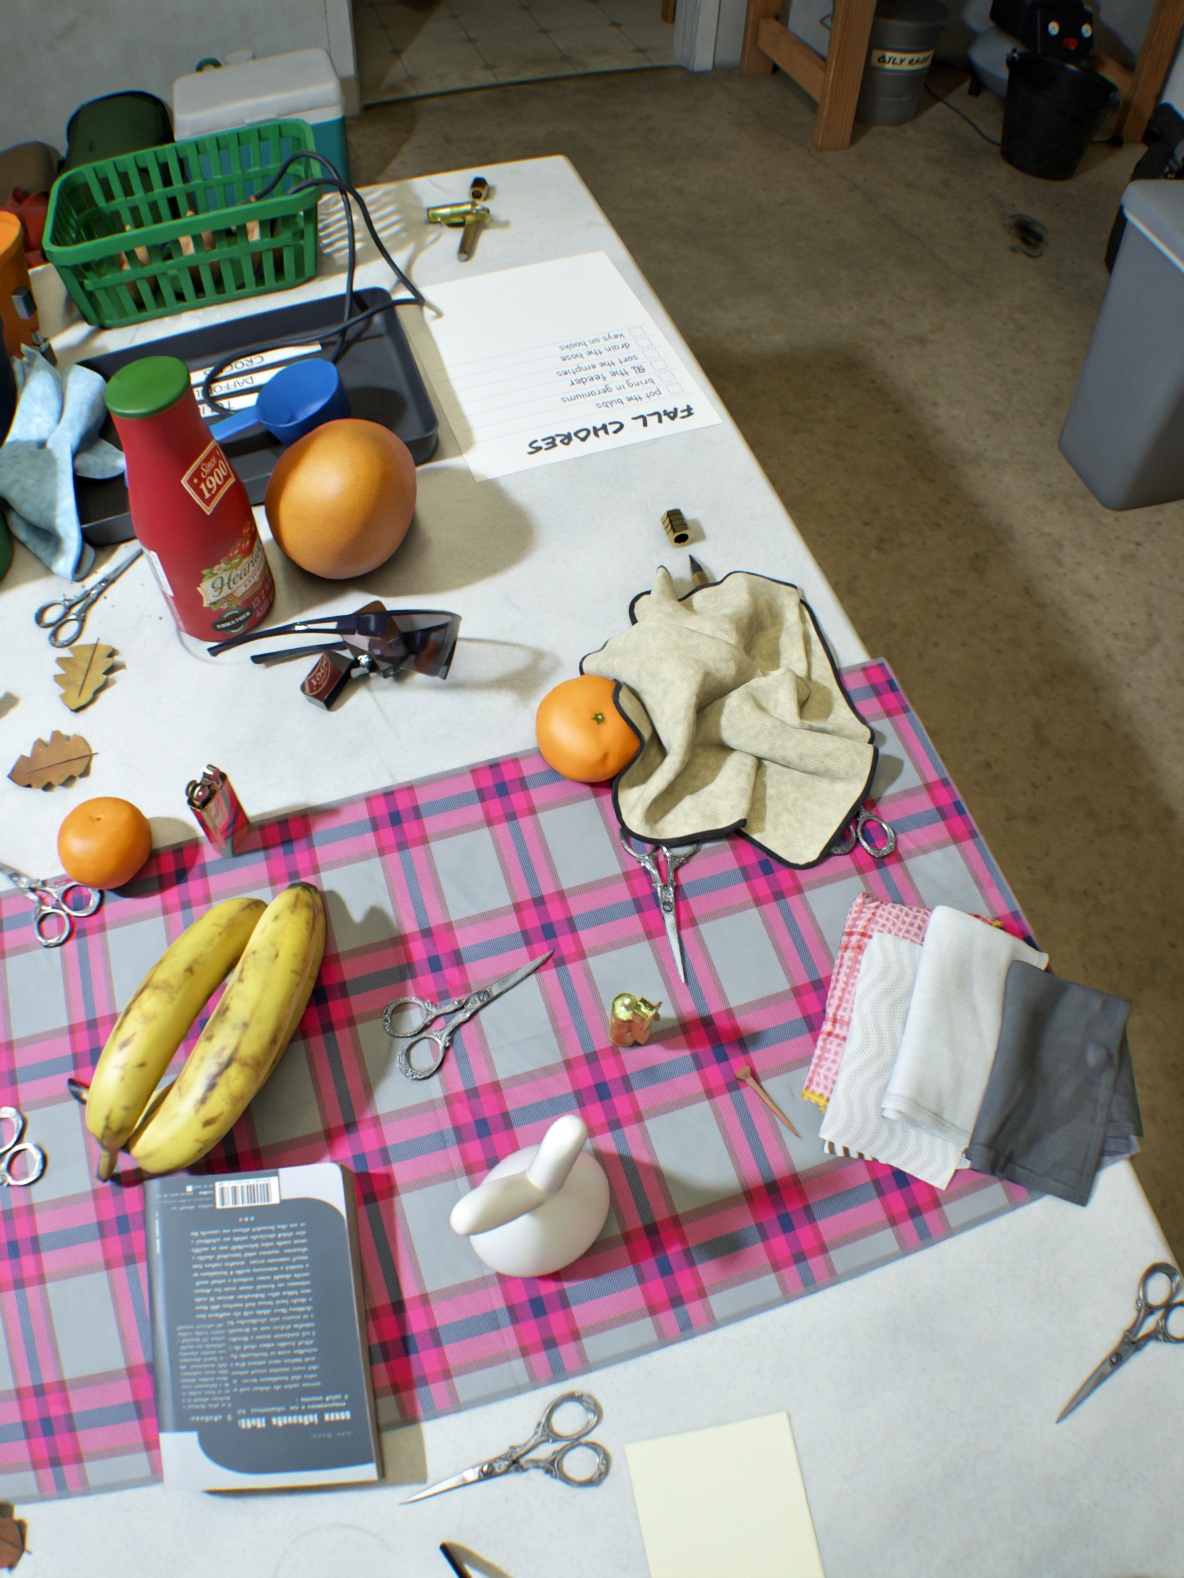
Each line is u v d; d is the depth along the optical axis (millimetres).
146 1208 534
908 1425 520
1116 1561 477
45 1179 565
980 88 2801
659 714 694
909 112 2643
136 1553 464
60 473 776
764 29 2622
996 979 620
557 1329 542
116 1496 479
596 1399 525
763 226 2343
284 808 696
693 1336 543
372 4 3046
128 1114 519
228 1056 533
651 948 656
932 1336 545
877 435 1981
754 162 2505
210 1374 492
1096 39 2974
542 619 782
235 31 2284
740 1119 605
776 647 762
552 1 3058
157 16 2170
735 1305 552
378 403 893
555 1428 517
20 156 2208
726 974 649
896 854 694
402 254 1016
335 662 736
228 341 916
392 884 671
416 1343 535
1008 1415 522
